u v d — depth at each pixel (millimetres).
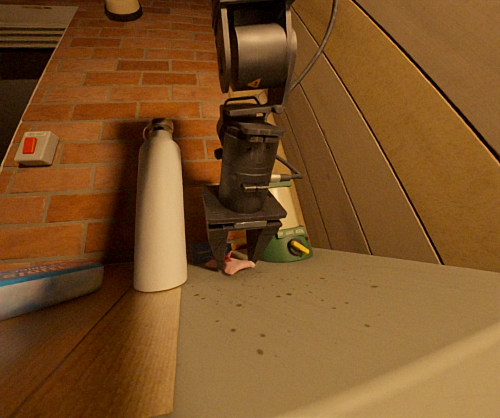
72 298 160
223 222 177
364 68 293
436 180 208
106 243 393
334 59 354
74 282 163
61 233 388
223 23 113
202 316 118
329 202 391
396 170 254
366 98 294
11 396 61
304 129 468
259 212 187
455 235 191
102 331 105
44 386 65
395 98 249
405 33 229
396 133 252
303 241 250
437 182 207
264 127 144
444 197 200
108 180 457
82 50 657
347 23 316
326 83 381
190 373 70
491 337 65
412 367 58
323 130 401
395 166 255
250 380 63
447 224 198
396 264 162
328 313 101
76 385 65
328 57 369
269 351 78
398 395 52
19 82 1426
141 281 177
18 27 795
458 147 187
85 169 461
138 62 667
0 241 361
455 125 188
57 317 126
